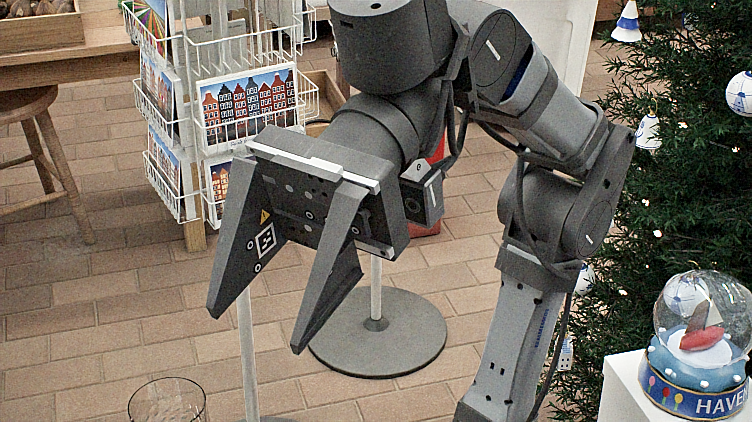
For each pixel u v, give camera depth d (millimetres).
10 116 2421
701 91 1515
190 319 2464
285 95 1482
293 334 607
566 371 1765
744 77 1289
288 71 1470
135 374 2297
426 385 2272
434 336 2389
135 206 2902
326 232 603
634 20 1406
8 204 2909
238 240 640
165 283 2587
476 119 824
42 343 2387
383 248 642
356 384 2270
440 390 2255
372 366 2299
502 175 3049
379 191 609
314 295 603
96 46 2306
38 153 2788
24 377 2289
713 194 1600
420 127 675
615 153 883
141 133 3268
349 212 597
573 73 3131
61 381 2278
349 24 637
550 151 844
